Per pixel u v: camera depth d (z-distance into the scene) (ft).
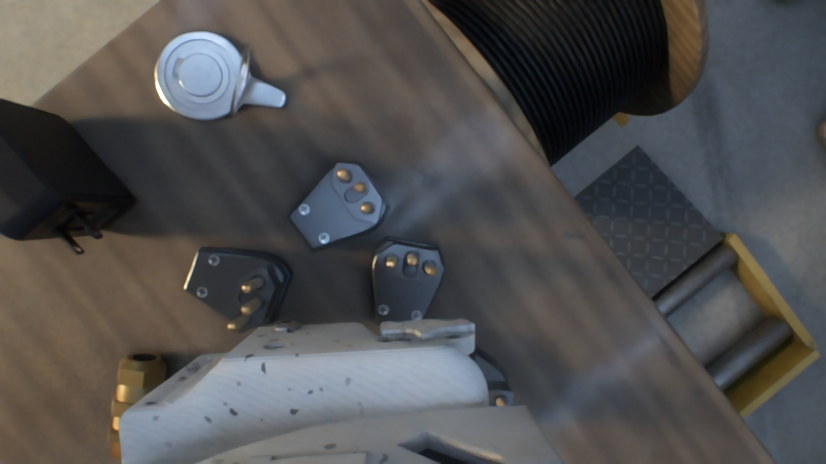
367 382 0.266
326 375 0.265
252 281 0.807
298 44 0.939
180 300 0.957
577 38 2.325
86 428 0.963
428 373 0.268
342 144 0.957
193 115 0.925
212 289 0.900
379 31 0.947
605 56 2.407
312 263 0.968
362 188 0.787
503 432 0.227
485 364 0.941
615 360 1.020
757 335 3.816
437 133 0.966
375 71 0.951
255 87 0.929
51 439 0.960
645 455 1.038
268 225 0.958
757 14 3.820
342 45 0.944
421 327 0.320
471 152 0.973
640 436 1.034
